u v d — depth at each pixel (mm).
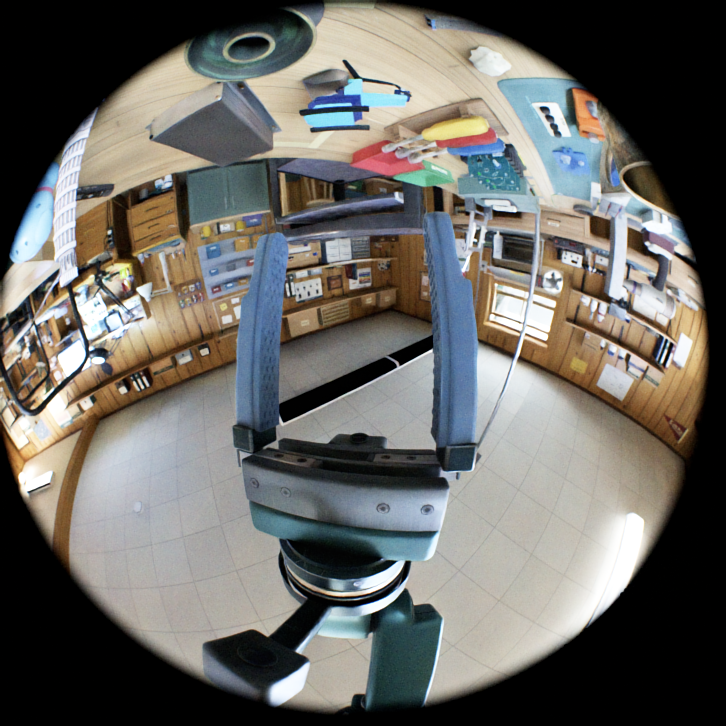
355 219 651
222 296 2122
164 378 1976
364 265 3079
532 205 335
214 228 1647
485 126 111
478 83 56
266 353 91
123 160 71
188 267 1749
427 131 165
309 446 99
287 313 2530
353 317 3355
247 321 88
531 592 296
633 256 367
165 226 1071
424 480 62
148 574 353
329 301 2830
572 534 439
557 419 1195
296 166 707
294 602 496
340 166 777
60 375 855
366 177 973
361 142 253
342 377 1927
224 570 580
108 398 1479
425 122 163
